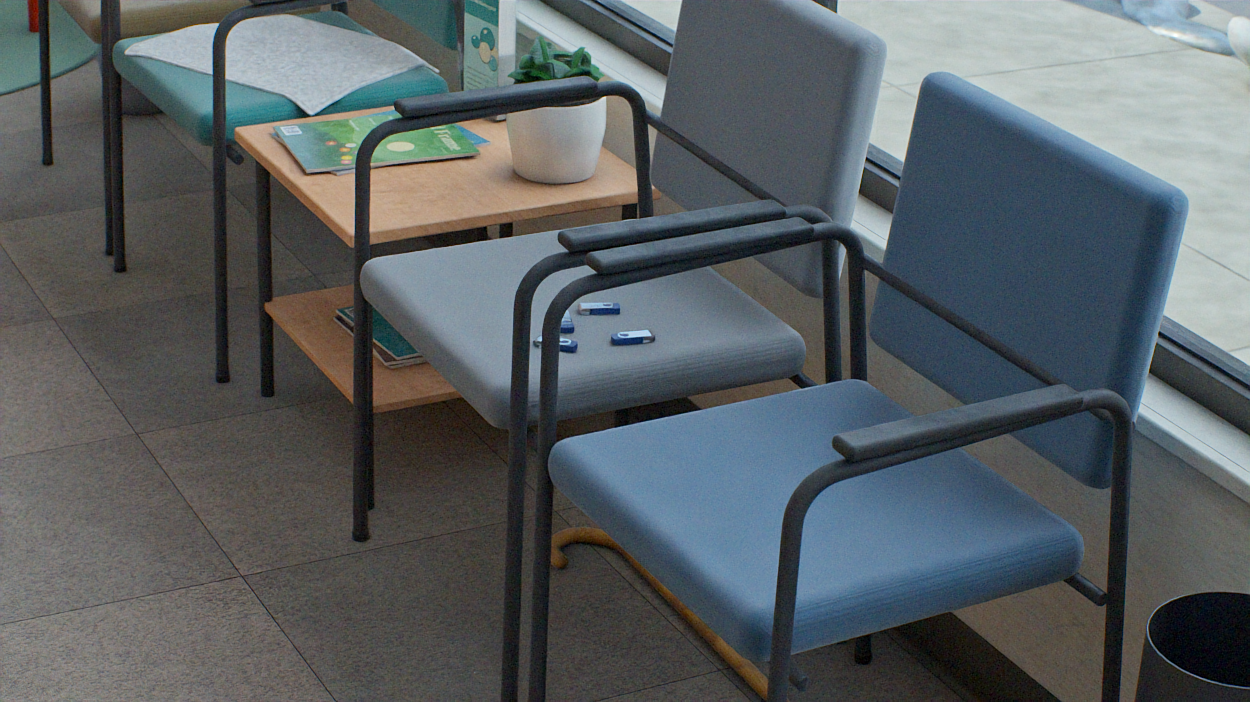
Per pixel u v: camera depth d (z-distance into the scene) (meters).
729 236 2.975
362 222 3.428
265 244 3.952
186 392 4.067
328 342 3.858
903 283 3.015
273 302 3.994
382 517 3.696
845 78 3.121
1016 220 2.830
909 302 3.010
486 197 3.646
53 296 4.414
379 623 3.412
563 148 3.667
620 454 2.887
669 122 3.512
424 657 3.334
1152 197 2.635
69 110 5.357
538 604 3.044
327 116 3.959
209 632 3.370
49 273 4.511
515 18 3.904
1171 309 4.536
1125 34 6.168
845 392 3.063
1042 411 2.571
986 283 2.880
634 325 3.230
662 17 6.132
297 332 3.889
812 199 3.188
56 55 5.700
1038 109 5.581
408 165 3.761
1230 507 2.732
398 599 3.475
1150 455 2.852
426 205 3.609
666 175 3.520
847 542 2.708
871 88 3.121
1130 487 2.896
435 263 3.402
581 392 3.093
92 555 3.552
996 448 3.137
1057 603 3.067
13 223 4.734
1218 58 6.017
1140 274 2.655
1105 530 2.953
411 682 3.274
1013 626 3.164
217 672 3.276
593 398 3.102
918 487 2.834
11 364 4.142
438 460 3.874
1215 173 5.235
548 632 3.407
